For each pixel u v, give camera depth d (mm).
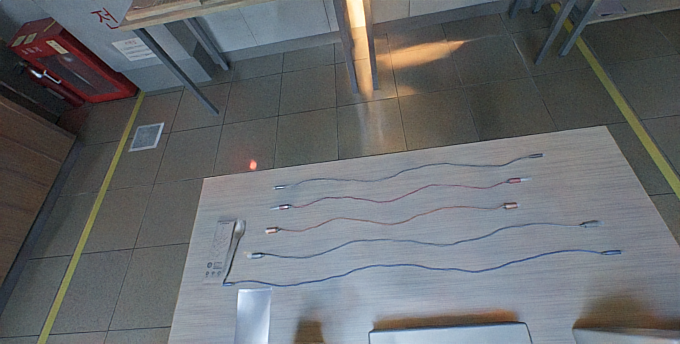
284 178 838
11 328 1587
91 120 2333
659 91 1614
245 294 697
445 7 2079
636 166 1440
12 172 1741
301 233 748
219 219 803
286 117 1992
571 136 751
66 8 1717
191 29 2118
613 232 628
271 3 1979
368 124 1845
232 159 1895
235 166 1863
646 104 1590
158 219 1767
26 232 1778
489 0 2051
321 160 1773
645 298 564
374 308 636
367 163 815
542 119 1653
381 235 710
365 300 646
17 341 1545
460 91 1847
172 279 1566
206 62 2271
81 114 2392
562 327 564
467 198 719
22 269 1752
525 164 736
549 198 685
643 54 1749
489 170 744
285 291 685
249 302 687
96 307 1562
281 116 2005
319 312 650
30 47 1891
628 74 1700
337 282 675
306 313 654
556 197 684
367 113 1889
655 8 1573
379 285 656
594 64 1773
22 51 1914
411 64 2034
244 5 1364
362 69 2092
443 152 791
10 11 1926
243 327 662
